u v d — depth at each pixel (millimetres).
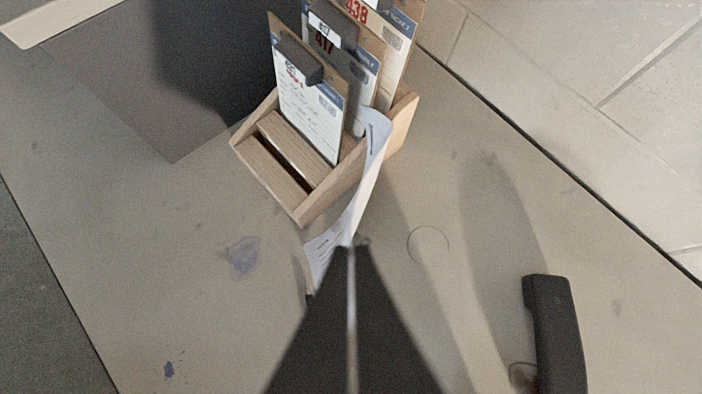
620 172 413
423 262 419
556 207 448
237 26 364
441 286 409
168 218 434
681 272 420
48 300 1260
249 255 418
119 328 386
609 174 427
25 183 447
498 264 420
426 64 530
